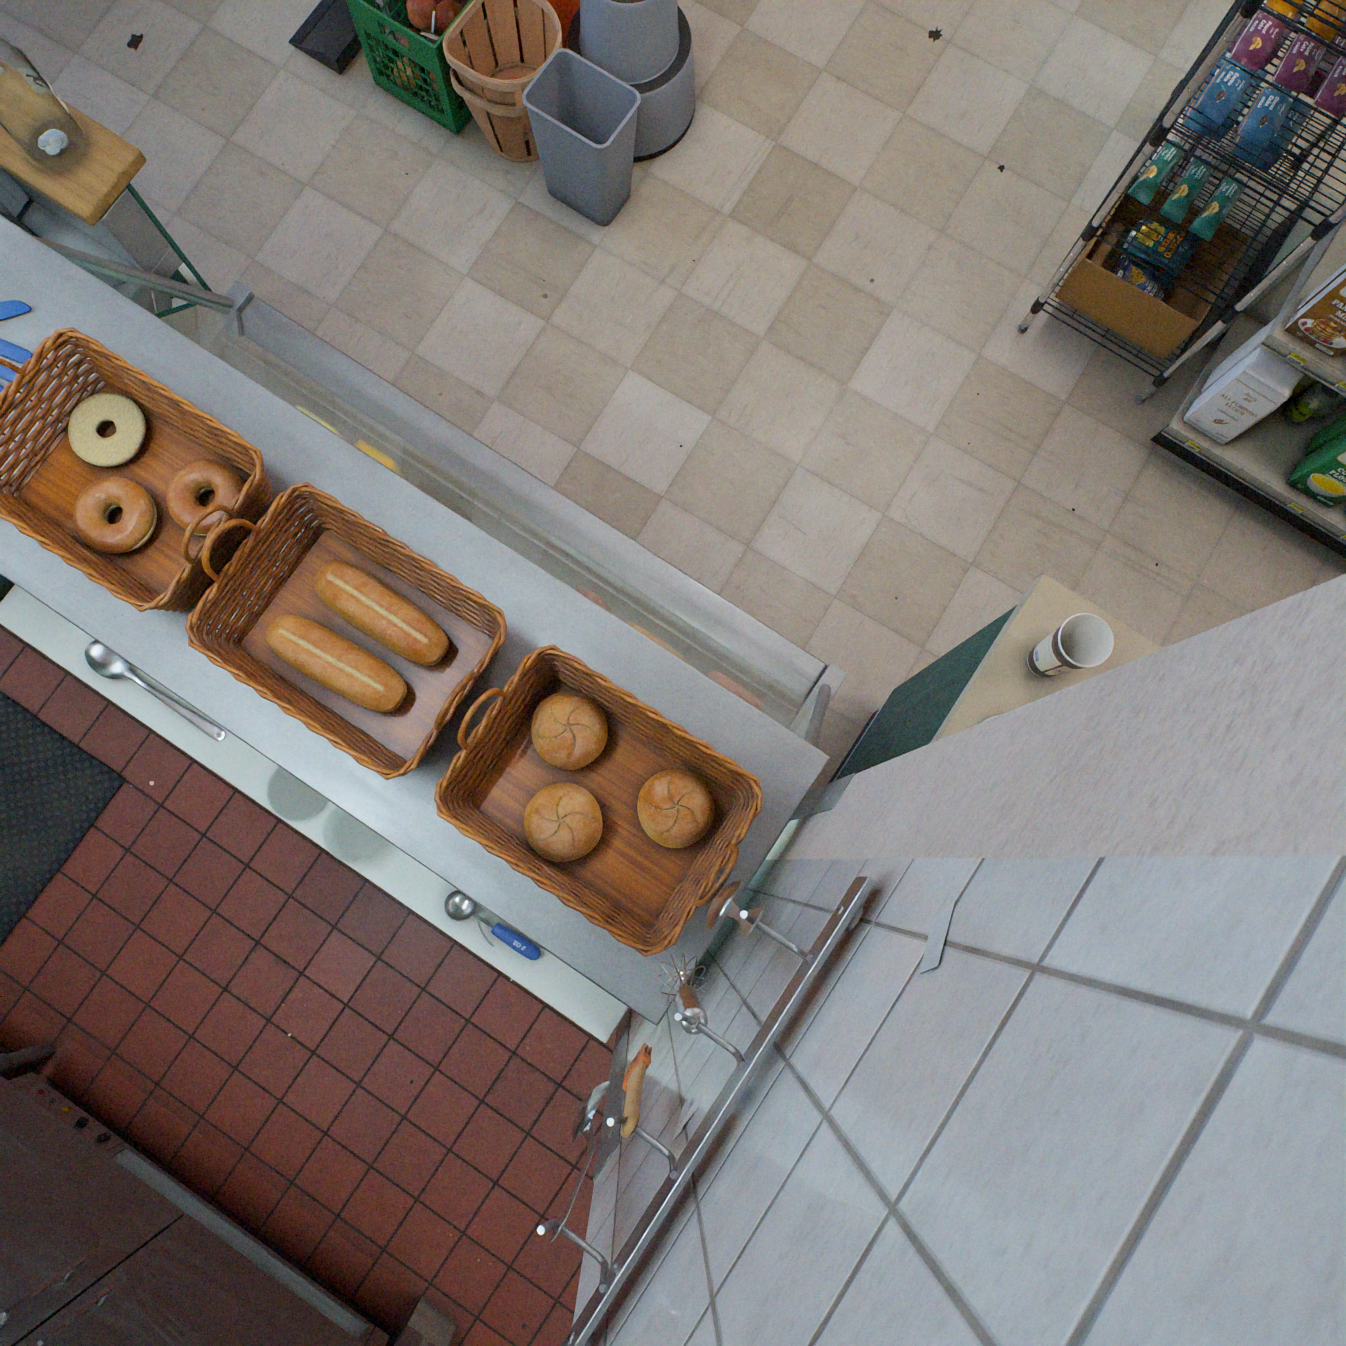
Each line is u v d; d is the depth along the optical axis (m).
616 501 2.359
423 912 1.482
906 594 2.326
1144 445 2.377
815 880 0.758
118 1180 1.840
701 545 2.344
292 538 1.017
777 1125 0.454
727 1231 0.426
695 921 0.999
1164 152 1.974
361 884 2.234
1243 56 1.739
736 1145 0.499
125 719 2.287
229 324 1.595
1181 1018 0.219
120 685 1.531
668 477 2.367
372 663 0.984
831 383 2.400
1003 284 2.436
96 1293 1.547
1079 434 2.381
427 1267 2.120
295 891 2.231
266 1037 2.187
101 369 1.044
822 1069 0.443
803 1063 0.477
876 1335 0.257
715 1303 0.385
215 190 2.473
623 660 1.037
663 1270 0.482
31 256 1.101
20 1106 1.862
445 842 1.010
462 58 2.295
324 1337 1.792
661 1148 0.556
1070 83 2.513
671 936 0.915
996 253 2.447
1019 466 2.370
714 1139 0.550
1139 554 2.339
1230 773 0.265
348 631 1.035
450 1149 2.154
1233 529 2.348
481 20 2.281
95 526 1.016
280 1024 2.191
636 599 1.540
